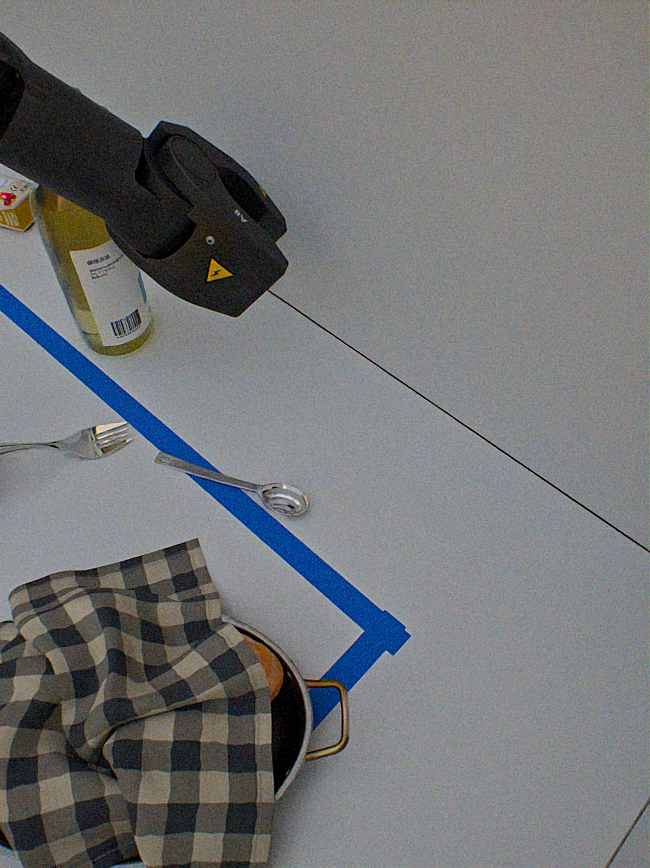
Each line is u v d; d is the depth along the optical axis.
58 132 0.480
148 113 0.718
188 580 0.583
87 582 0.578
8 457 0.652
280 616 0.568
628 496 0.573
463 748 0.513
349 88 0.517
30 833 0.434
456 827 0.486
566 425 0.572
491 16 0.412
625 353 0.490
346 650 0.552
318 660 0.548
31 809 0.437
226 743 0.474
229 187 0.584
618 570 0.586
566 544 0.599
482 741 0.516
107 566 0.591
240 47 0.570
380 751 0.513
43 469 0.644
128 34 0.662
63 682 0.473
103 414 0.677
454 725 0.522
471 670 0.543
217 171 0.566
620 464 0.557
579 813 0.490
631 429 0.527
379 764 0.508
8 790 0.439
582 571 0.586
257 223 0.604
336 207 0.606
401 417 0.672
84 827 0.442
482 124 0.459
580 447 0.577
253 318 0.742
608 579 0.582
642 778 0.502
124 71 0.703
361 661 0.547
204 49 0.601
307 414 0.675
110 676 0.469
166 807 0.441
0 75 0.458
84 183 0.504
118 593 0.529
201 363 0.710
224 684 0.472
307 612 0.569
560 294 0.497
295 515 0.607
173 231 0.548
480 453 0.649
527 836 0.483
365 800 0.496
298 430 0.665
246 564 0.592
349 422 0.669
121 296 0.656
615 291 0.465
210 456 0.650
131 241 0.549
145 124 0.734
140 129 0.747
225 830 0.451
